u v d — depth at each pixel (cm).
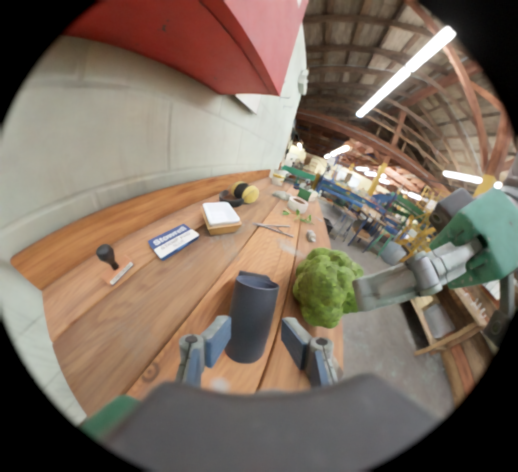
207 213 31.8
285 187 105.5
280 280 25.4
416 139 252.5
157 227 28.6
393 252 182.9
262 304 11.2
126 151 16.7
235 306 11.7
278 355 12.8
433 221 5.3
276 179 99.9
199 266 23.3
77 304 6.8
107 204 16.8
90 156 10.3
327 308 13.7
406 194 500.5
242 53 11.0
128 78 8.5
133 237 23.0
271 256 31.2
